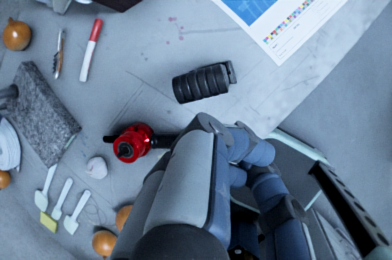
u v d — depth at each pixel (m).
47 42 0.395
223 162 0.057
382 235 0.445
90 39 0.357
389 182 1.139
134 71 0.376
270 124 0.357
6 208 0.618
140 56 0.366
